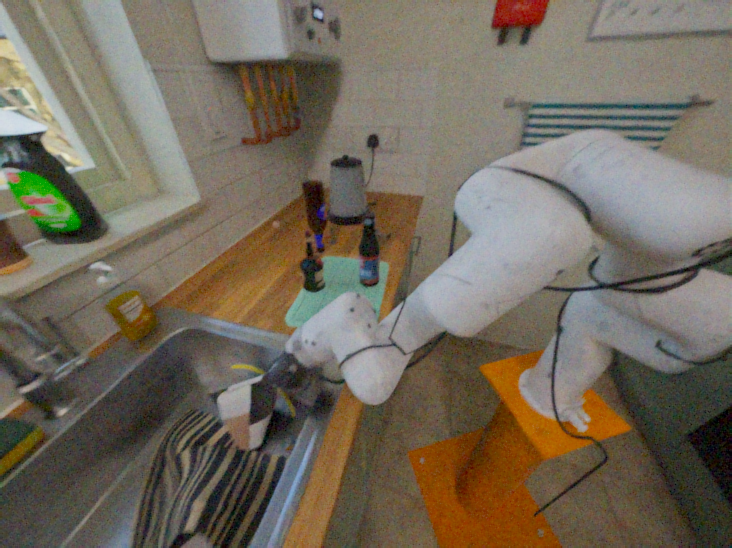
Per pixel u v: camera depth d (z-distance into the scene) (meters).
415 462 1.157
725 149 0.904
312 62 0.847
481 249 0.262
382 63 1.042
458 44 0.948
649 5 0.776
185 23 0.676
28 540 0.413
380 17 0.968
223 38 0.697
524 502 1.041
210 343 0.639
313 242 0.937
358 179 0.973
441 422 1.301
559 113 0.912
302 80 1.149
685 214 0.216
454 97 1.037
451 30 0.933
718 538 0.908
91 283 0.561
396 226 1.023
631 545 0.949
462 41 0.941
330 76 1.110
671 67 0.836
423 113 1.089
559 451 0.535
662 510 1.023
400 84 1.056
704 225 0.211
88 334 0.570
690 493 1.015
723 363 0.923
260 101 0.878
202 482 0.424
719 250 0.233
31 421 0.453
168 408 0.616
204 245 0.824
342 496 0.563
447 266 0.294
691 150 0.930
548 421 0.582
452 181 1.214
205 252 0.832
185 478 0.470
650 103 0.841
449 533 0.975
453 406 1.363
